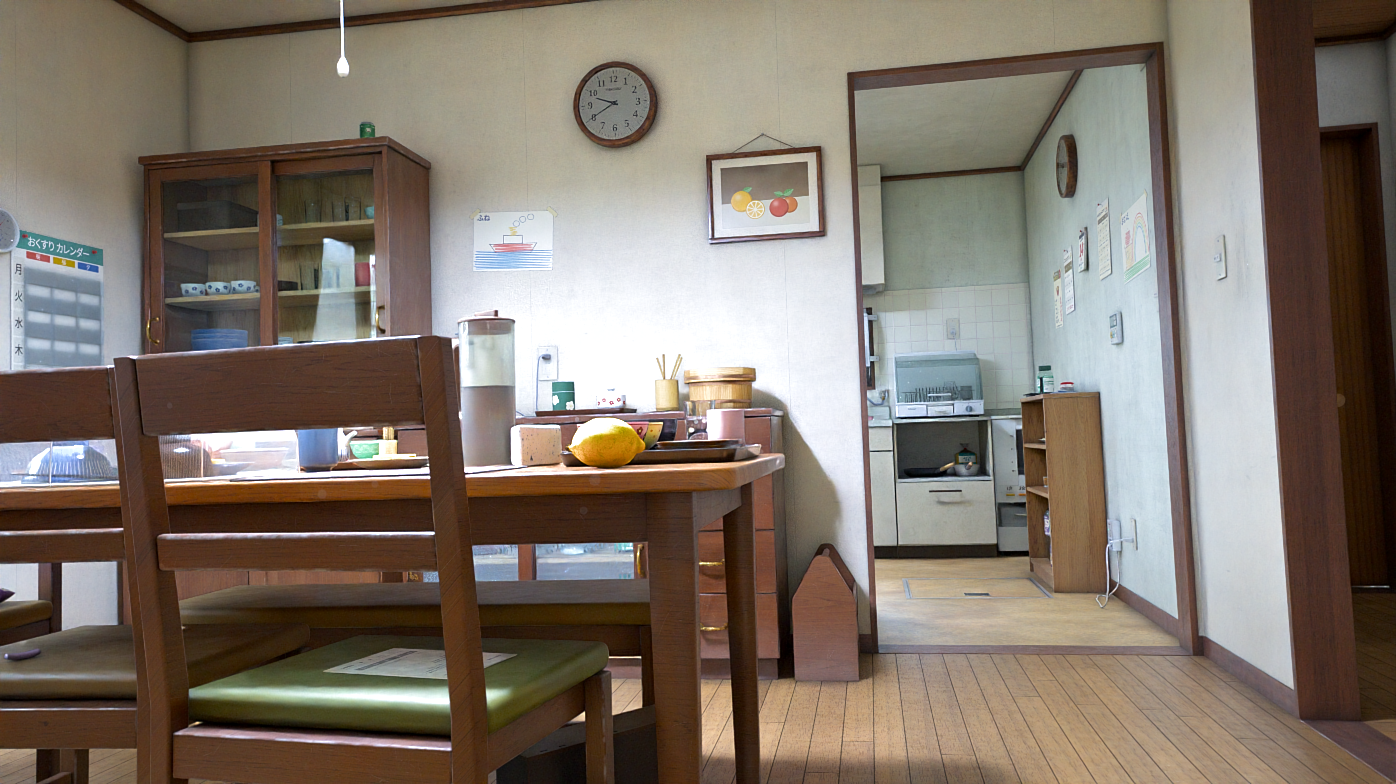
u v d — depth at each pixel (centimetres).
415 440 327.9
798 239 353.6
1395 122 434.2
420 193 368.7
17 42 318.0
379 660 143.6
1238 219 280.5
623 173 365.4
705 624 309.2
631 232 363.9
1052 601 432.0
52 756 221.0
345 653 150.4
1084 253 465.6
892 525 588.1
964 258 642.1
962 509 581.9
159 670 126.9
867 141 571.5
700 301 358.4
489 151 374.5
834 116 353.5
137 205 365.8
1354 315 449.9
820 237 352.3
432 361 111.8
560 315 367.0
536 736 135.0
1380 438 442.8
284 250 383.7
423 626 196.0
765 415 308.5
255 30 390.9
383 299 344.8
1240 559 290.4
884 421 590.5
